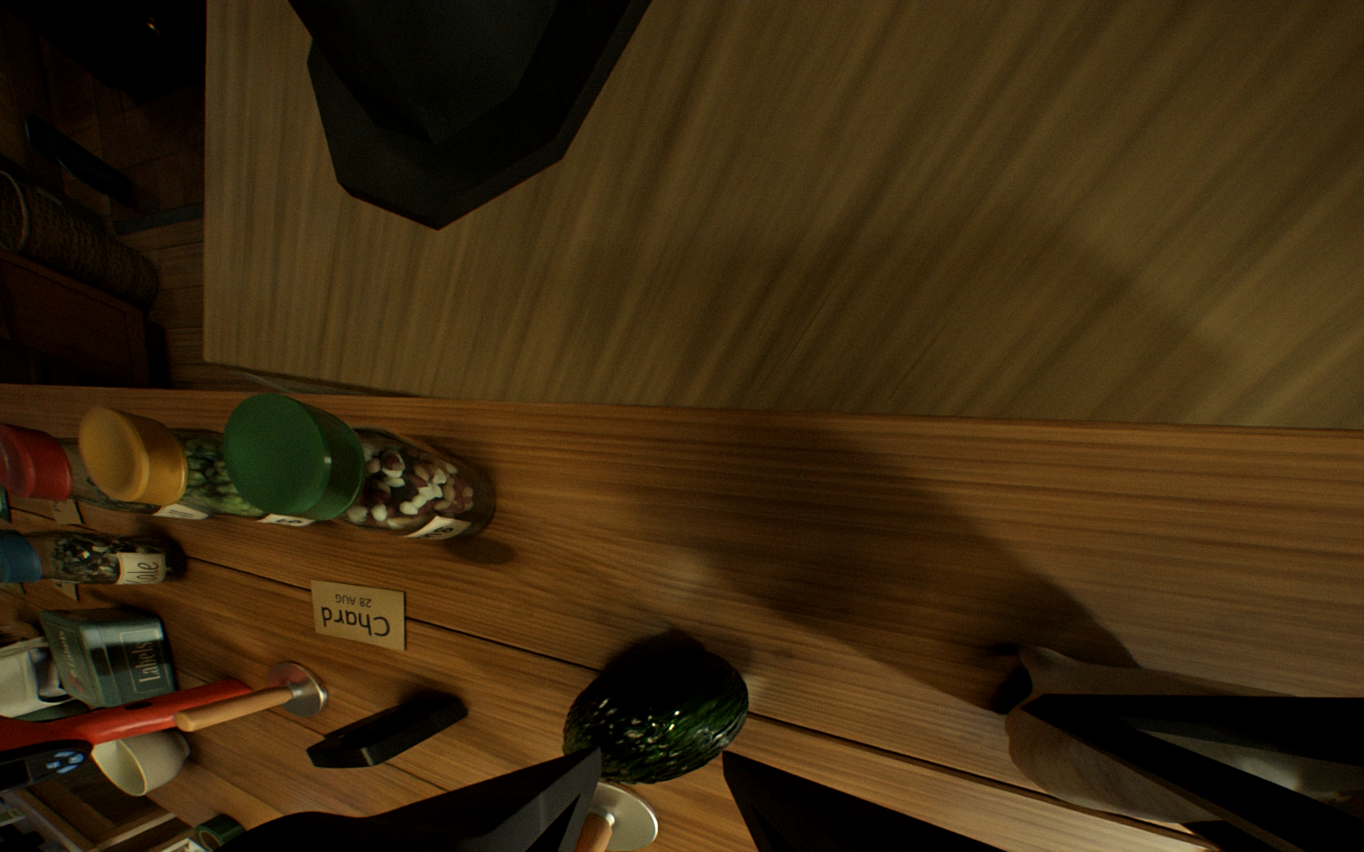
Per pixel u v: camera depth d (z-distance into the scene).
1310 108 0.108
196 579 0.305
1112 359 0.134
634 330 0.187
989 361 0.145
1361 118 0.106
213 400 0.240
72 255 1.102
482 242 0.203
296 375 0.277
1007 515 0.117
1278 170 0.113
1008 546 0.119
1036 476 0.113
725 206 0.162
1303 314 0.118
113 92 1.097
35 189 1.146
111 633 0.315
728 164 0.158
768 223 0.158
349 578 0.237
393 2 0.143
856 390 0.162
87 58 0.978
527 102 0.171
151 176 1.128
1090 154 0.124
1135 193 0.123
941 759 0.142
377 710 0.263
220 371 1.256
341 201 0.226
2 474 0.193
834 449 0.129
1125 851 0.129
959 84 0.130
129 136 1.118
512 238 0.196
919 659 0.136
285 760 0.331
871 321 0.154
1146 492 0.106
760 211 0.158
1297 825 0.050
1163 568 0.108
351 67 0.169
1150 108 0.118
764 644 0.155
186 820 0.463
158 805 1.471
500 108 0.175
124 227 1.234
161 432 0.147
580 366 0.201
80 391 0.295
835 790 0.059
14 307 1.040
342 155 0.210
